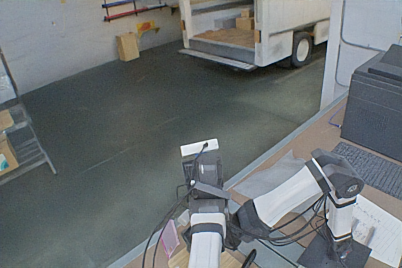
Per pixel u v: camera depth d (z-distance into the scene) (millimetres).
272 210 620
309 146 1413
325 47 5879
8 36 4298
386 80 1132
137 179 2617
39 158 3005
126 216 2233
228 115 3536
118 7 5642
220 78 4601
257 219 619
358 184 597
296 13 4076
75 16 5065
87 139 3281
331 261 832
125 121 3589
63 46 5134
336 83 2555
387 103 1174
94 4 5241
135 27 6135
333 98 2654
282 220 1035
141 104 3980
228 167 2689
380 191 1111
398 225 955
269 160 1341
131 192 2471
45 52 4916
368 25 2080
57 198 2436
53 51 5025
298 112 3498
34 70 4887
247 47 4161
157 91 4331
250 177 1230
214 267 400
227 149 2933
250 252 874
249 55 4053
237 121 3398
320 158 618
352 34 2218
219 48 4445
